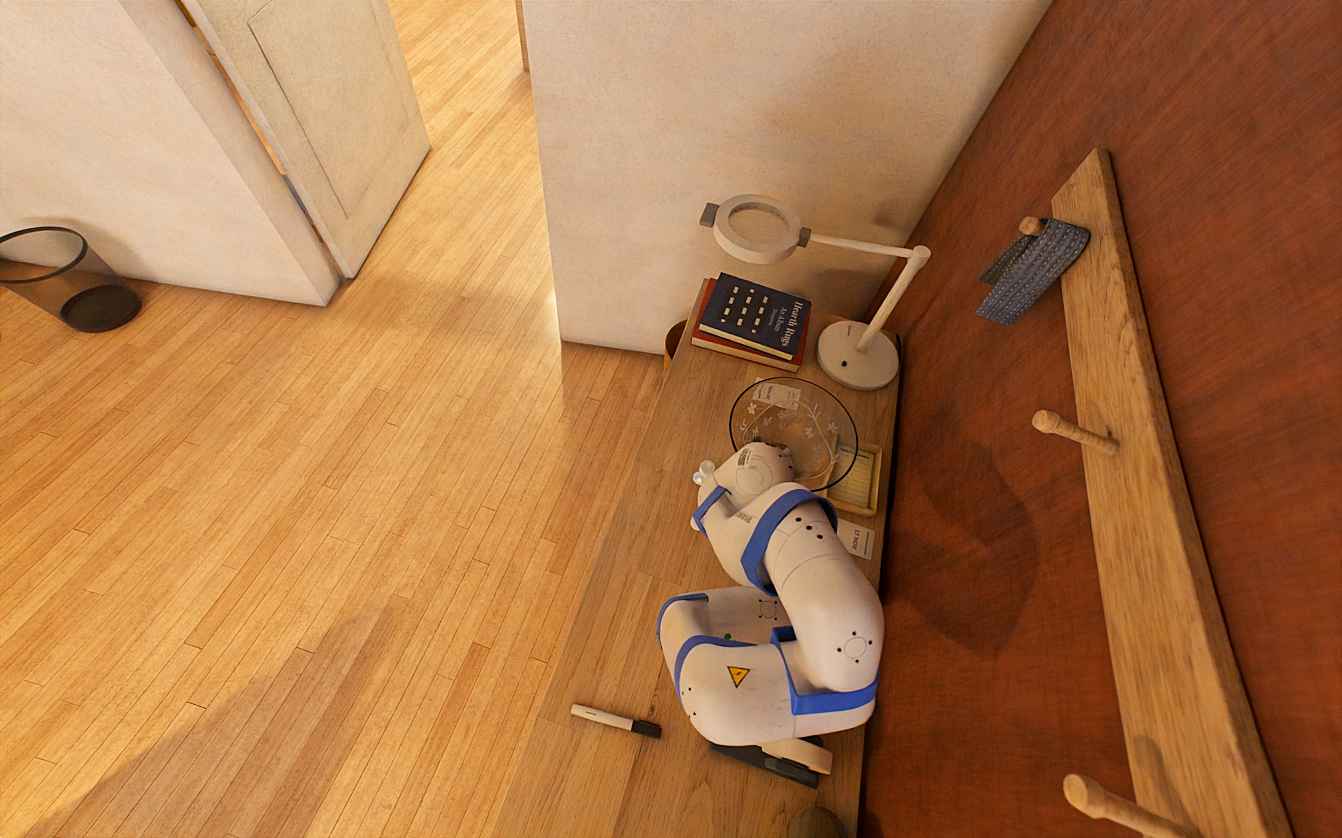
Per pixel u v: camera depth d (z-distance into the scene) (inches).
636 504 41.31
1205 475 17.95
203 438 74.07
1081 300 25.88
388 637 63.10
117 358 79.49
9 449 71.41
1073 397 25.45
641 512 41.01
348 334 85.05
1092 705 19.45
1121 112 29.18
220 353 81.32
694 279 73.38
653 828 31.08
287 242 76.90
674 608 26.10
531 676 62.22
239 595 64.20
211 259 81.13
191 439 73.86
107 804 54.15
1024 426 28.63
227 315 85.04
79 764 55.56
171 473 71.21
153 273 85.54
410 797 55.64
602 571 38.47
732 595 27.76
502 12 143.08
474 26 138.07
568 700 34.07
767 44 48.32
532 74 52.88
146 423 74.58
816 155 56.55
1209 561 17.00
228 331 83.49
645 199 63.57
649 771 32.47
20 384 76.23
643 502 41.45
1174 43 26.98
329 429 76.29
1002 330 34.27
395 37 92.50
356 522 69.78
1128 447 20.30
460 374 82.89
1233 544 16.49
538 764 32.20
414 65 126.43
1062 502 23.98
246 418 76.13
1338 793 13.06
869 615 18.20
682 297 76.53
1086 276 26.09
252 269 81.94
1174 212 23.03
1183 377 19.92
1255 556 15.85
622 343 86.77
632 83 52.53
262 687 59.61
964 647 27.81
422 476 73.80
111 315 80.54
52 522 67.08
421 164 108.03
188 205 72.64
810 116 53.22
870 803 32.39
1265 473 16.27
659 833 30.99
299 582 65.44
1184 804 15.09
